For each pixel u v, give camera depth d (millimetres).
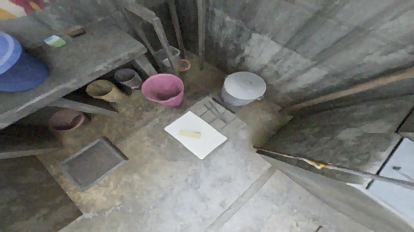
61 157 1061
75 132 1134
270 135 1139
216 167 1045
